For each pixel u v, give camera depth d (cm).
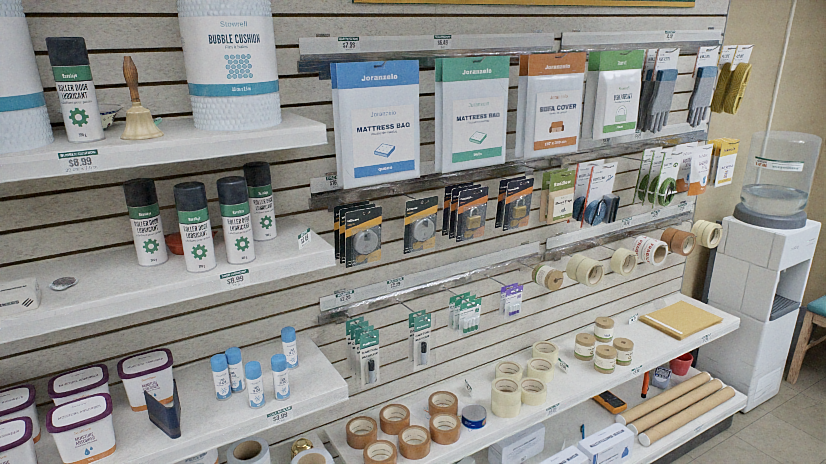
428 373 203.4
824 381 298.9
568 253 222.4
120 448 124.4
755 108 268.0
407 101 144.3
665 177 215.2
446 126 153.7
